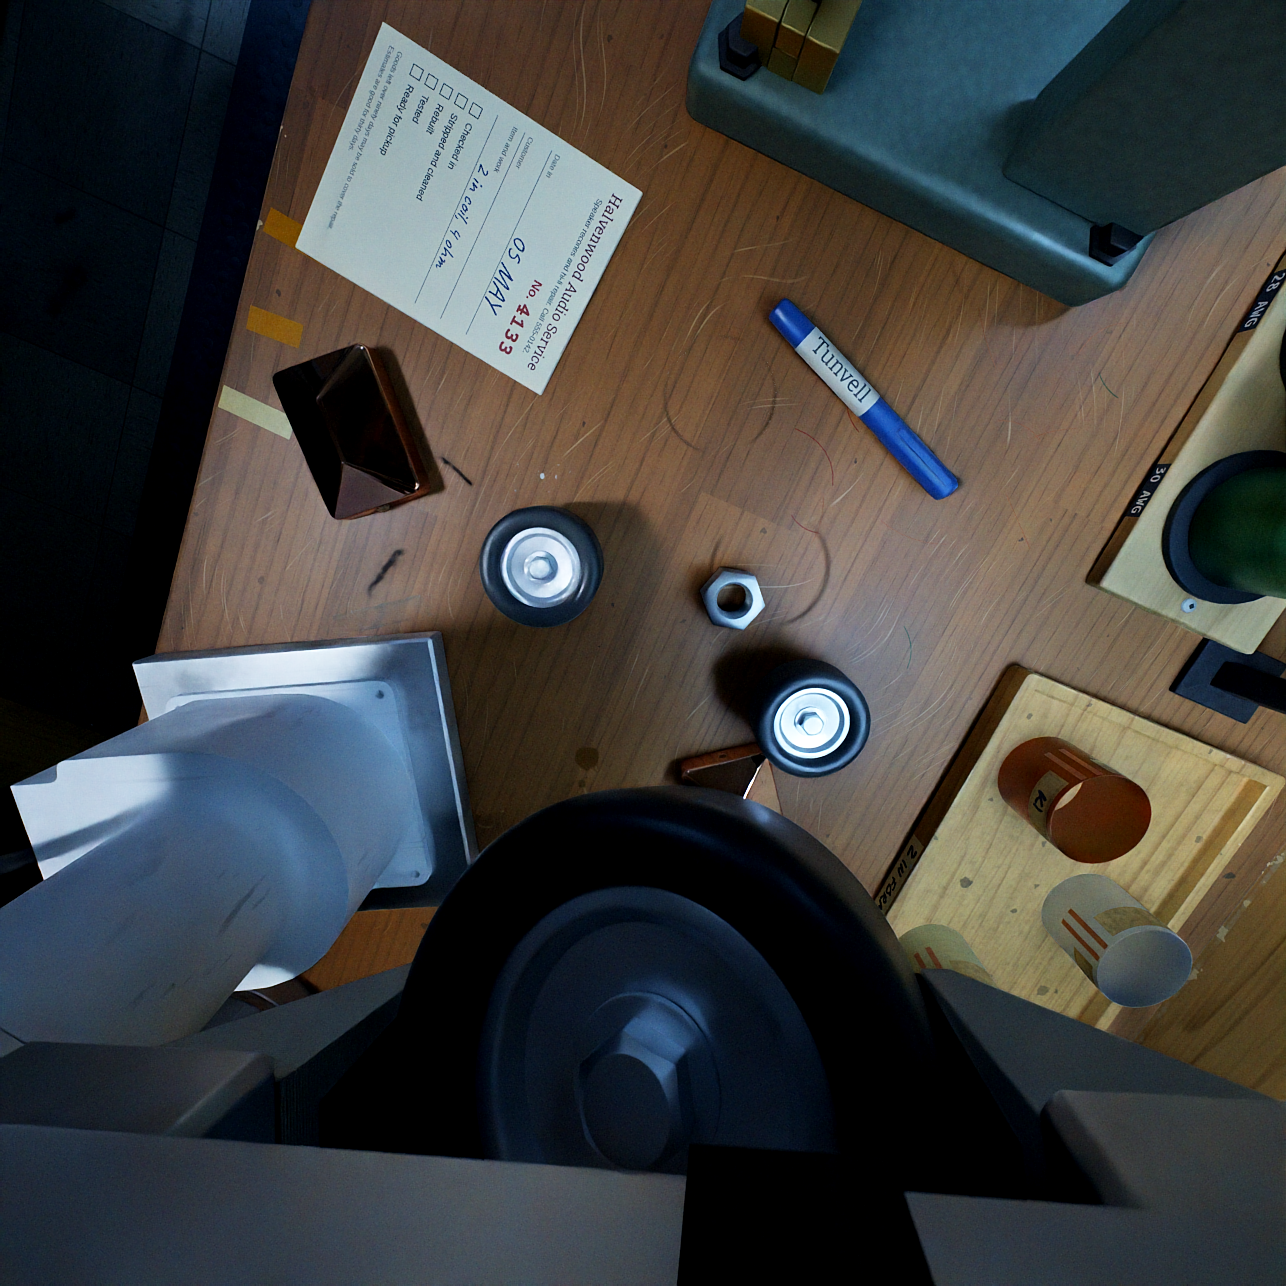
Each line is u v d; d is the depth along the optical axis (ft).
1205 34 0.517
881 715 1.085
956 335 0.935
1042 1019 0.189
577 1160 0.197
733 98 0.781
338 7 0.845
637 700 1.084
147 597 3.948
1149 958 1.079
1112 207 0.746
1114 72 0.587
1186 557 0.956
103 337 3.583
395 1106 0.198
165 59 3.249
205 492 1.006
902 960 0.191
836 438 0.973
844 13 0.682
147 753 0.786
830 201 0.894
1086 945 1.036
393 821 0.971
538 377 0.950
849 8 0.681
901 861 1.134
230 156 3.348
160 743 0.819
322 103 0.873
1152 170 0.671
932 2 0.741
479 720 1.097
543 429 0.976
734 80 0.766
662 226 0.905
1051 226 0.797
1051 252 0.813
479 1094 0.204
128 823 0.788
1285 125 0.562
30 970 0.530
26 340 3.592
